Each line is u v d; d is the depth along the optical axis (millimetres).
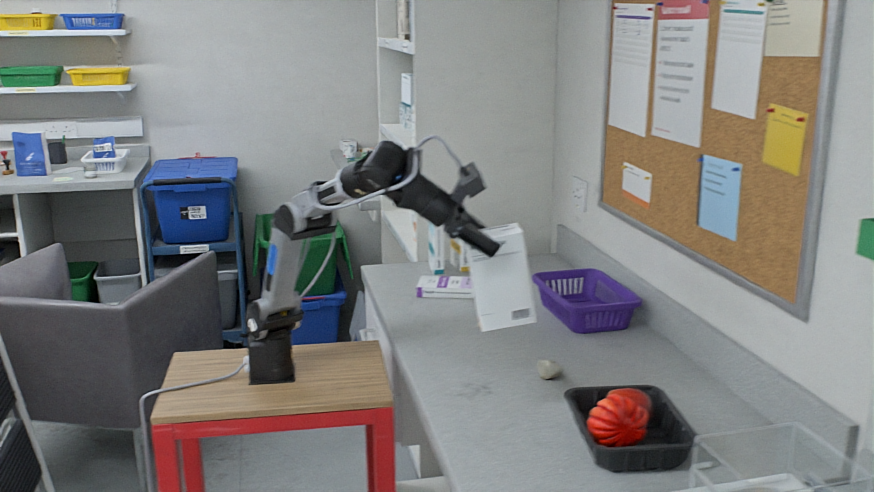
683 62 1709
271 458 3112
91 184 3611
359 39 4326
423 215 1335
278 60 4268
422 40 2365
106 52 4085
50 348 2686
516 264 1360
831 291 1319
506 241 1346
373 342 1890
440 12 2356
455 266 2375
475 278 1363
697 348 1709
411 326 1925
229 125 4300
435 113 2428
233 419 1569
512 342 1829
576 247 2345
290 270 1615
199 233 3818
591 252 2239
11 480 2323
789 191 1392
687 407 1522
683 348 1767
